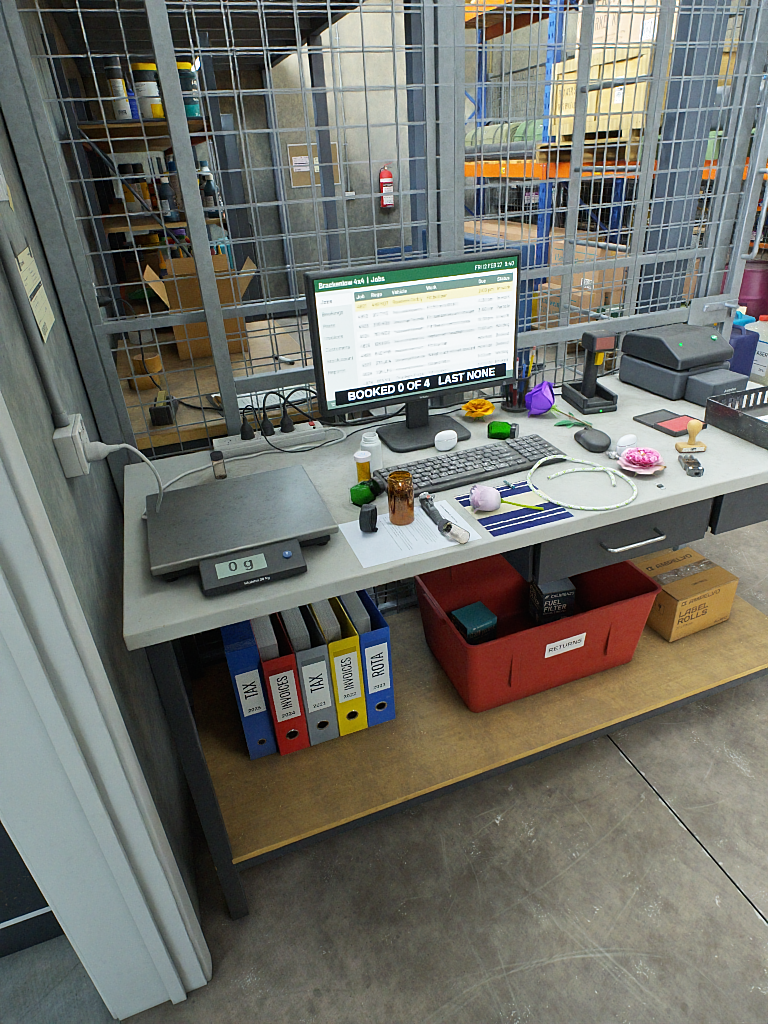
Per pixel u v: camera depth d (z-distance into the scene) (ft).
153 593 3.597
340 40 22.658
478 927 4.698
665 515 4.477
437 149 5.282
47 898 3.598
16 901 4.501
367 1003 4.316
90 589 3.589
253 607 3.490
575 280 17.265
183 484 4.819
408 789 4.932
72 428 3.614
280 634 5.375
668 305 6.579
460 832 5.361
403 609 8.036
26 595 2.736
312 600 3.609
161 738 4.981
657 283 6.850
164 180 8.891
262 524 3.901
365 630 5.274
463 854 5.192
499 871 5.054
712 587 6.087
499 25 22.081
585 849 5.172
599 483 4.457
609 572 6.175
